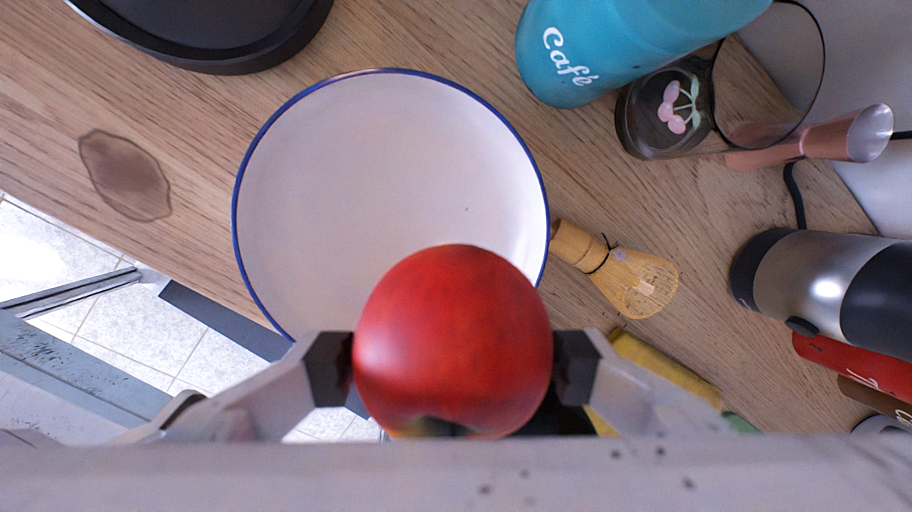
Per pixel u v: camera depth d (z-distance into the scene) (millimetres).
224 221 236
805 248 270
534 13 198
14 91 198
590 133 267
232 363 1163
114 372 304
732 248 322
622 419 82
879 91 242
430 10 225
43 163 209
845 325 241
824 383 399
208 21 193
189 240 236
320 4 198
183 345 1117
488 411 73
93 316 1045
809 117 293
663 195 293
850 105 263
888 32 211
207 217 234
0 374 246
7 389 250
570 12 163
